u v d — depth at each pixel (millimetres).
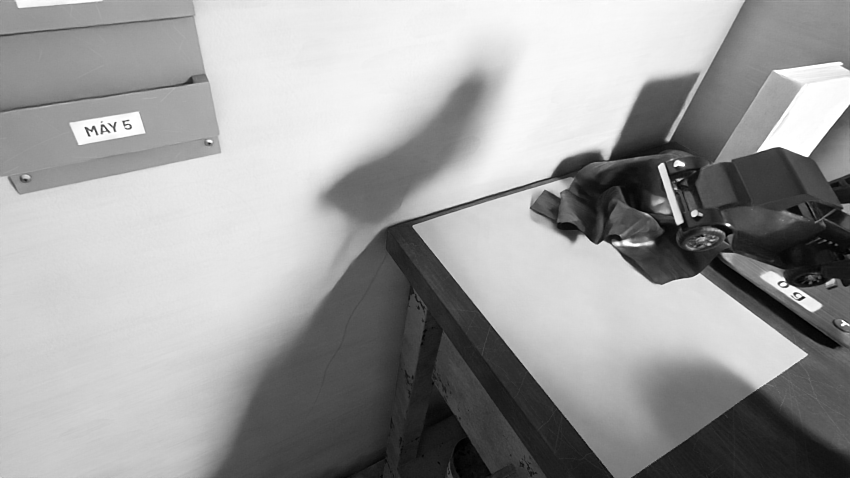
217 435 770
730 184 287
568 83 626
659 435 425
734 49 722
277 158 489
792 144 622
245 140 459
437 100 540
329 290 667
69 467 646
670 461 409
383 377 917
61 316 488
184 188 461
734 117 747
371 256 663
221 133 443
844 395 466
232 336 632
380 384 930
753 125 601
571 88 636
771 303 554
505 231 631
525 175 713
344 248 626
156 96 374
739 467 407
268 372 725
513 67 562
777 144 608
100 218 440
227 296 581
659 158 616
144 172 432
